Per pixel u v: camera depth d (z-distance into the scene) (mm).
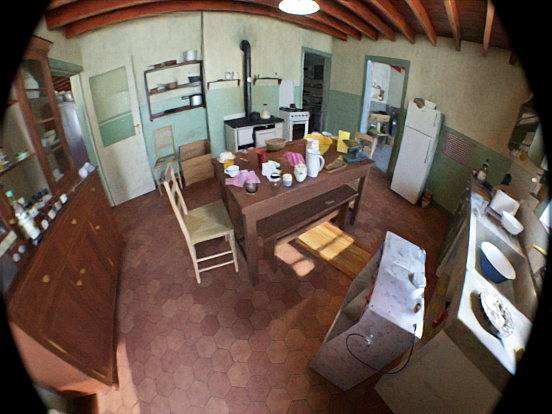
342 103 3920
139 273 1522
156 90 2161
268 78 2904
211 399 828
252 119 2818
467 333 332
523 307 326
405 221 2197
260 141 2898
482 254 656
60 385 396
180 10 1590
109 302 1039
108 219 1417
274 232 1400
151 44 1883
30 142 514
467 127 1613
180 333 1152
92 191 1150
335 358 767
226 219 1500
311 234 1987
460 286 489
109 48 1519
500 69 886
